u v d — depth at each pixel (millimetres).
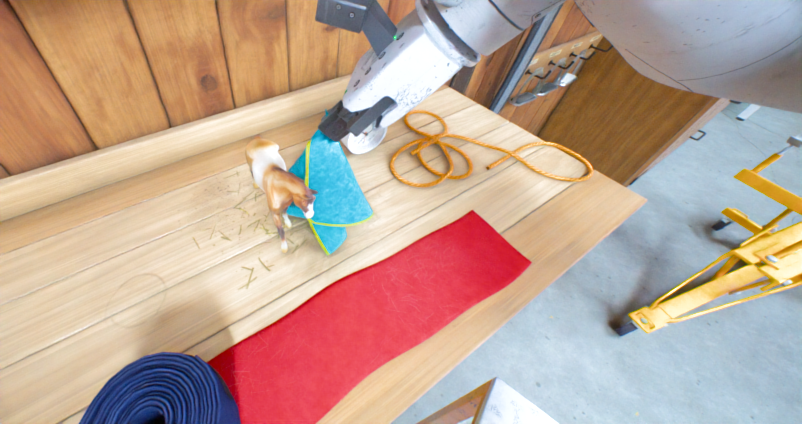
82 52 460
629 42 160
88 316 418
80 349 390
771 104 168
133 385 267
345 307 427
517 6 208
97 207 549
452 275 462
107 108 525
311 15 616
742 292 1337
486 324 414
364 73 292
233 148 664
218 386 267
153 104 561
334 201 435
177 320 415
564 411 1043
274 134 699
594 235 514
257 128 689
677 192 1743
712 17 129
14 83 441
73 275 459
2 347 391
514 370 1126
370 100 279
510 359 1151
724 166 1896
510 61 1144
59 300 433
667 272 1401
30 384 363
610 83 1475
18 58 427
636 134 1458
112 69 494
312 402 352
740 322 1249
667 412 1043
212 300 434
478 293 442
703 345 1189
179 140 606
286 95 687
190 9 499
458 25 228
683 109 1302
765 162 1104
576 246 499
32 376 369
